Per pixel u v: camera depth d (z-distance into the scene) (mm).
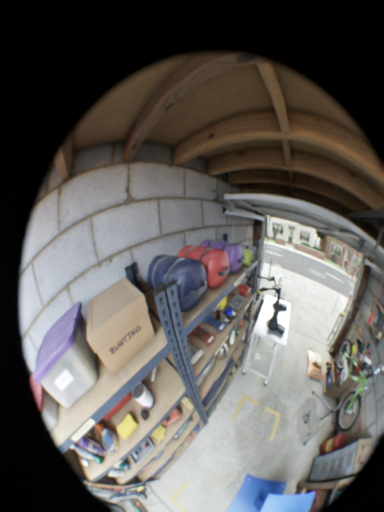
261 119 209
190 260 501
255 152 554
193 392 709
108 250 420
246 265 1027
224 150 624
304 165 399
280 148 435
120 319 277
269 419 1246
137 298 326
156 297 322
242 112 219
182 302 478
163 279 498
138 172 396
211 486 566
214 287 680
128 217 465
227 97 136
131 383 281
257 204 1075
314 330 2485
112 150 198
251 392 1633
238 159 651
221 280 688
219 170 780
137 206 486
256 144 482
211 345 851
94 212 278
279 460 718
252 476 631
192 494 442
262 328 1447
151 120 136
